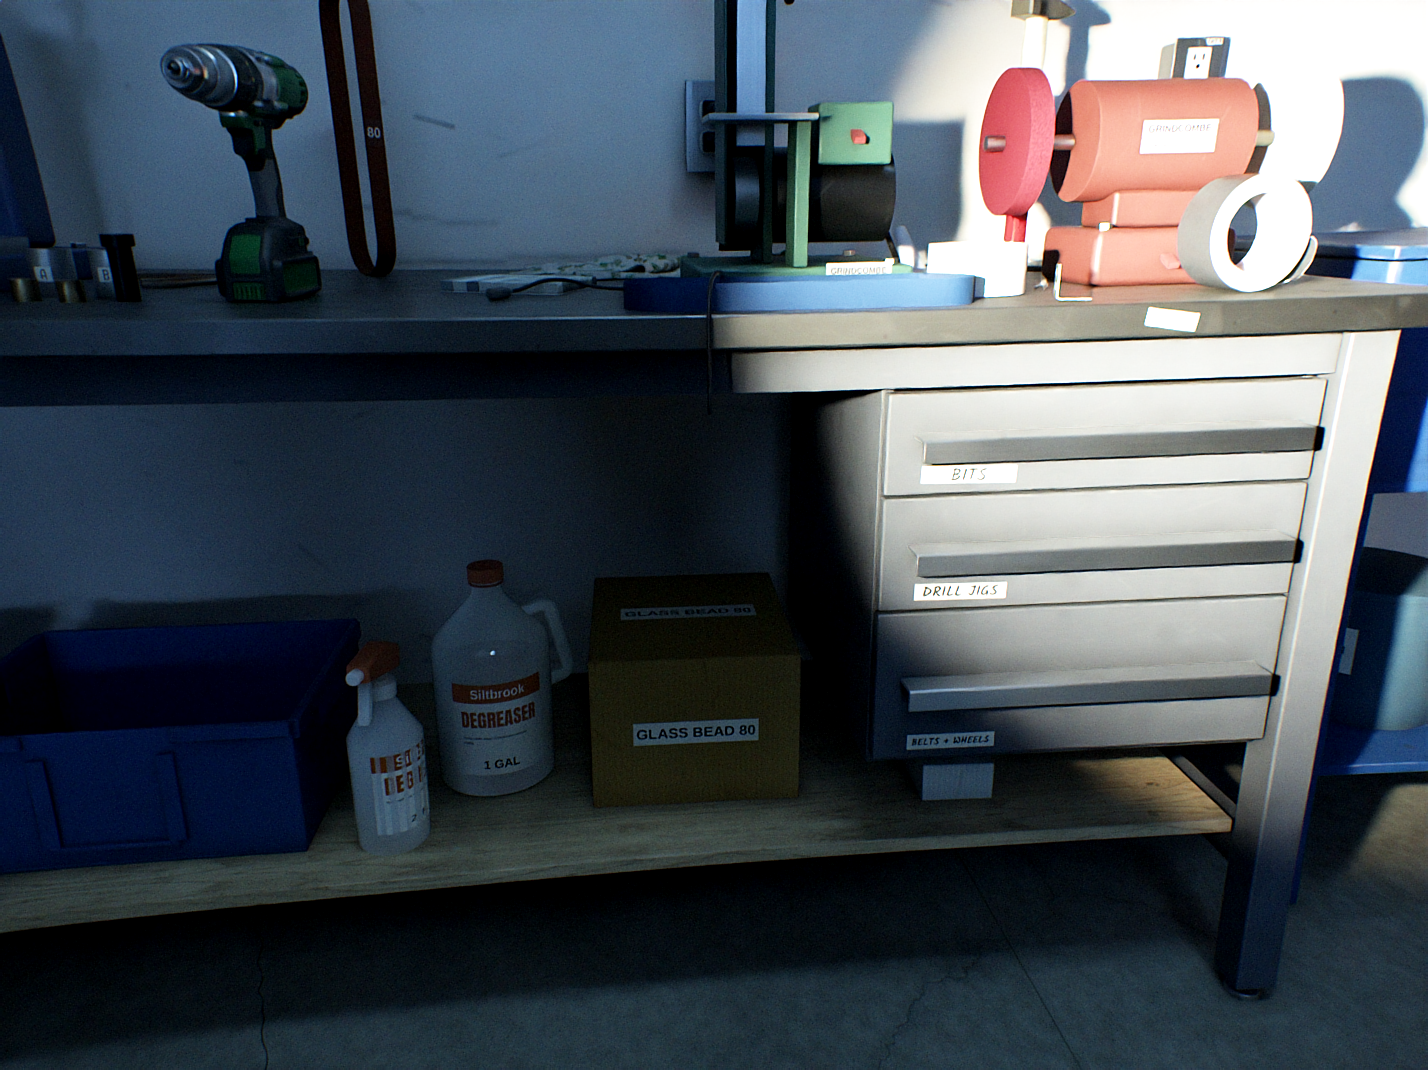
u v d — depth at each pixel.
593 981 1.362
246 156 1.033
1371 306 1.023
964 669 1.159
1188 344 1.069
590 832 1.275
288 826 1.236
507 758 1.335
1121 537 1.125
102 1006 1.345
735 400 1.650
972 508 1.100
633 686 1.276
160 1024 1.312
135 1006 1.342
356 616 1.689
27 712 1.407
